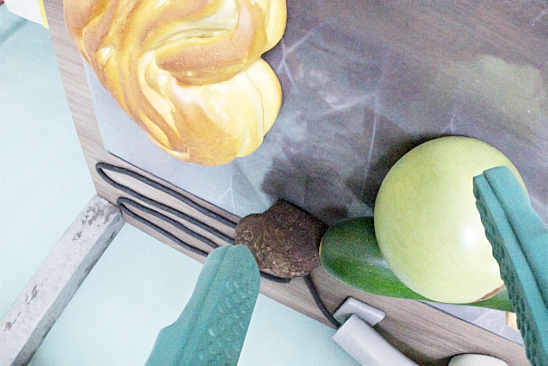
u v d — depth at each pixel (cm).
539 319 5.9
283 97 25.0
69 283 44.3
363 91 22.1
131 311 46.9
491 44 16.5
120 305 47.1
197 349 9.4
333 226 27.4
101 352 43.7
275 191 32.6
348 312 41.2
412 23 17.8
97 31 20.3
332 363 46.4
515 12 14.8
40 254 48.9
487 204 9.3
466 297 17.5
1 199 52.0
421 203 17.4
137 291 48.4
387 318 40.4
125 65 21.9
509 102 18.1
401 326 40.5
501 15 15.3
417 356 44.6
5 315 40.1
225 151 24.2
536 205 21.6
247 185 33.7
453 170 17.1
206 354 9.5
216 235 41.6
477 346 37.0
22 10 58.7
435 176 17.4
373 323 40.7
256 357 45.9
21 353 38.8
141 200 43.6
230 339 10.8
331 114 24.3
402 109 21.7
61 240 46.0
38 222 51.1
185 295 48.9
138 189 43.4
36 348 41.8
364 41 19.7
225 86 21.5
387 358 38.2
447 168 17.3
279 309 49.4
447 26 17.0
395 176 19.2
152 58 21.6
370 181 27.0
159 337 10.2
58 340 43.5
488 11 15.5
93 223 47.7
